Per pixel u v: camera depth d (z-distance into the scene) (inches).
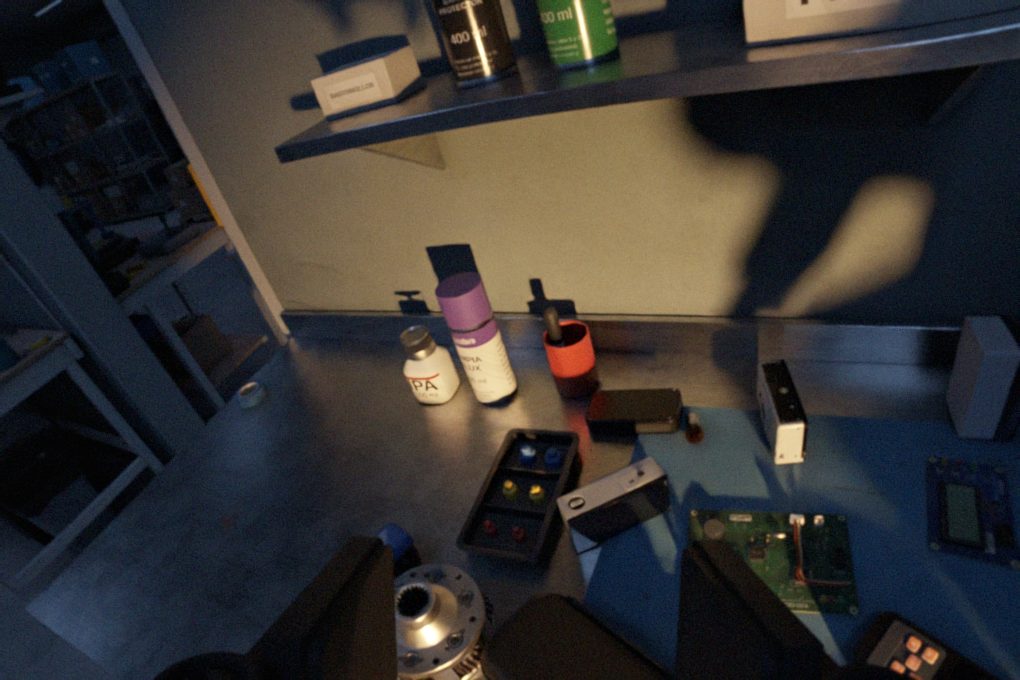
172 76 34.26
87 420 96.05
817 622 17.96
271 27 29.15
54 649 67.79
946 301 24.06
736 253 27.21
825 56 13.37
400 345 40.59
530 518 25.16
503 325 35.77
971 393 20.57
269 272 43.29
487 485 26.60
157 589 27.23
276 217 38.92
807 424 22.10
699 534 22.10
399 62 23.06
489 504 25.73
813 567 19.47
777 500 22.40
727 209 25.99
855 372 26.78
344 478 30.80
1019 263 21.74
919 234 22.81
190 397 113.83
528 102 17.57
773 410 23.30
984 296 23.17
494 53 20.44
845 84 20.54
